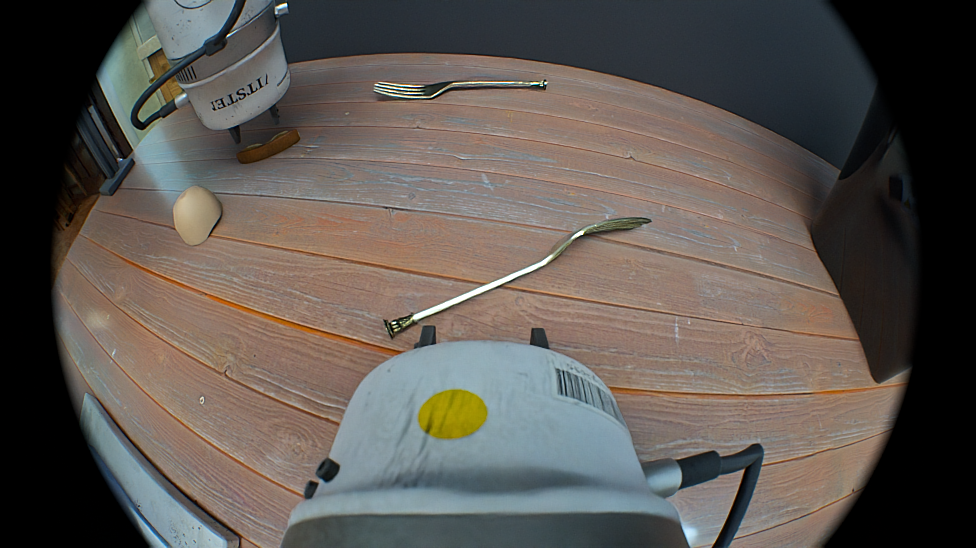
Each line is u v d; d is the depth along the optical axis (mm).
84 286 159
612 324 163
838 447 108
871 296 132
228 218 198
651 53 276
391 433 58
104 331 140
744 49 228
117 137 829
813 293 172
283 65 172
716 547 60
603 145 239
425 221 195
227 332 153
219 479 109
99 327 141
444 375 71
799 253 191
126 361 132
